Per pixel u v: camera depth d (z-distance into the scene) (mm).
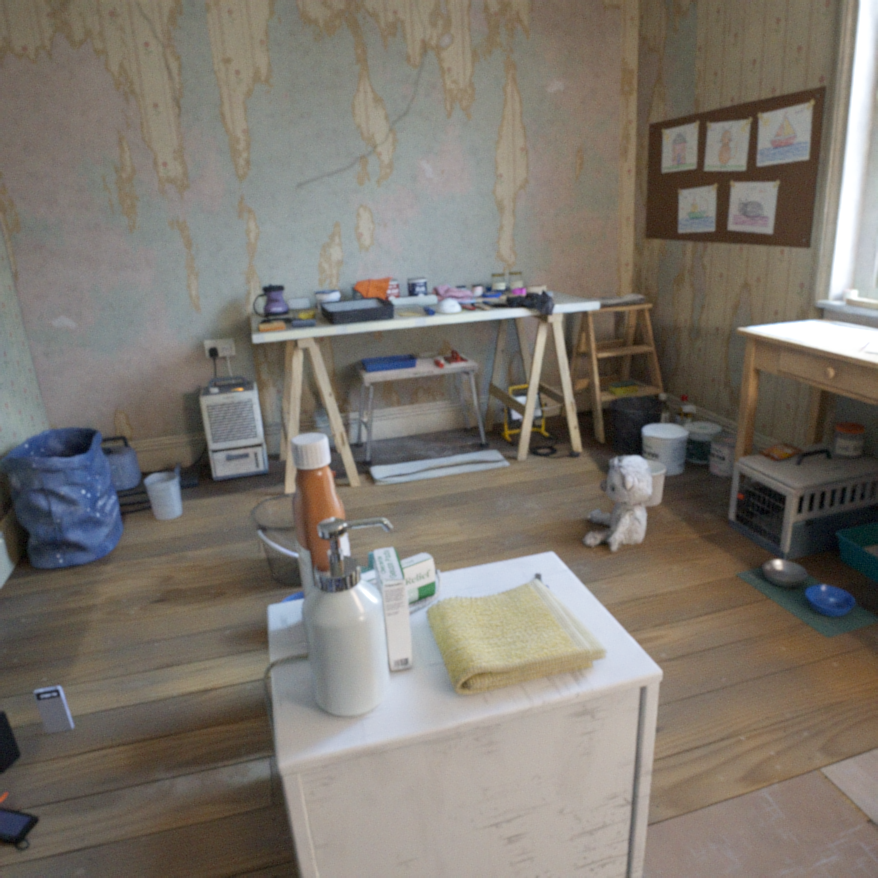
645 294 3910
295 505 693
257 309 3500
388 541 2697
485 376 3967
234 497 3205
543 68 3507
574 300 3285
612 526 2581
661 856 1320
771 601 2147
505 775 659
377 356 3753
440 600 807
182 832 1435
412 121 3416
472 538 2684
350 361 3720
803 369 2250
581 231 3848
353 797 615
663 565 2403
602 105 3653
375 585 758
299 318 3034
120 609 2310
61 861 1370
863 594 2147
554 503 2952
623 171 3804
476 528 2764
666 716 1696
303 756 581
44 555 2618
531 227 3761
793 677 1799
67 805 1512
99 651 2084
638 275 3952
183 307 3397
